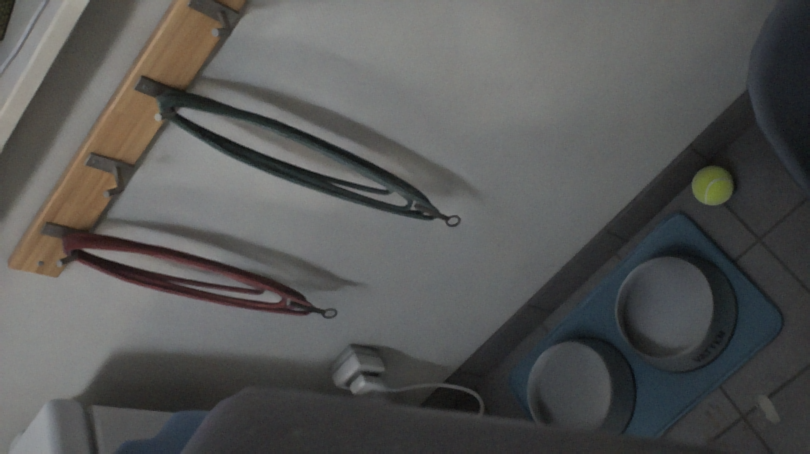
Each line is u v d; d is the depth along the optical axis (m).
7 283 0.960
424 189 1.134
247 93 0.902
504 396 1.538
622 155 1.260
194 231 1.019
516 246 1.323
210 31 0.812
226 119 0.916
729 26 1.143
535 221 1.294
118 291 1.041
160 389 1.221
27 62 0.705
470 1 0.933
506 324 1.479
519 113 1.100
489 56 1.005
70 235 0.906
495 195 1.206
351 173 1.055
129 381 1.178
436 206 1.170
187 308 1.116
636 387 1.347
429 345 1.435
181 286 1.018
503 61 1.020
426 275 1.281
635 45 1.094
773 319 1.218
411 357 1.440
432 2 0.913
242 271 1.042
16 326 1.015
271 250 1.099
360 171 0.987
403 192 1.029
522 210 1.259
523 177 1.202
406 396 1.533
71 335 1.064
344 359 1.332
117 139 0.859
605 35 1.058
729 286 1.271
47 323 1.032
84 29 0.776
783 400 1.182
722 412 1.239
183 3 0.780
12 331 1.018
